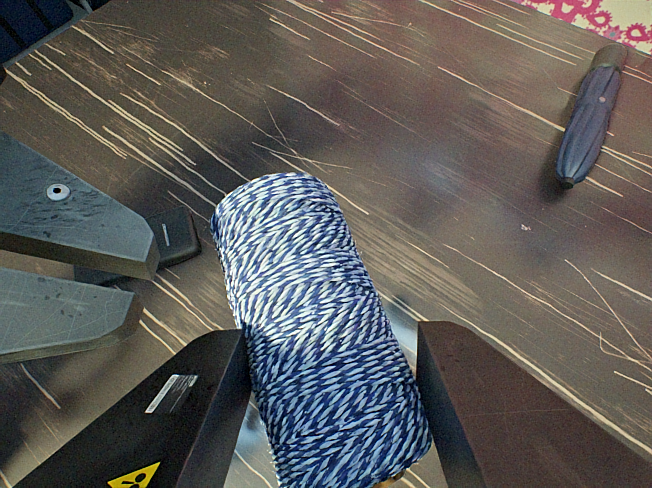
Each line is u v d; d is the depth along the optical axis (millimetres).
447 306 403
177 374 102
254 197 135
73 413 367
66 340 105
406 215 451
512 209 451
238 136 510
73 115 534
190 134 514
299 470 105
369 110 523
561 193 458
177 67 570
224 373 101
